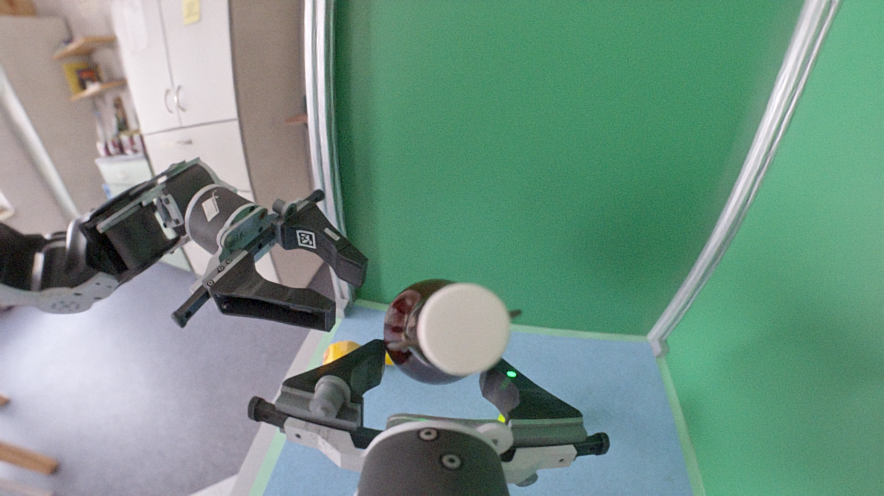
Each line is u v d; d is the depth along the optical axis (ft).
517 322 1.787
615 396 1.351
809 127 0.582
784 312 0.705
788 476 0.474
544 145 1.142
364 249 1.620
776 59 0.609
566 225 1.346
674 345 1.479
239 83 2.462
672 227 1.231
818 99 0.522
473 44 0.937
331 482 0.936
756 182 0.888
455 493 0.202
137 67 2.166
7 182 2.703
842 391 0.400
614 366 1.520
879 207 0.355
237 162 2.999
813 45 0.475
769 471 0.552
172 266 5.046
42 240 0.427
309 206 0.754
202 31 1.965
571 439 0.371
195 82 2.348
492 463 0.269
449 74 1.026
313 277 5.350
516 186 1.275
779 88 0.649
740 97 0.766
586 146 1.106
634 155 1.076
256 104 2.876
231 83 2.373
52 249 0.454
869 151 0.371
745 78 0.711
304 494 0.864
